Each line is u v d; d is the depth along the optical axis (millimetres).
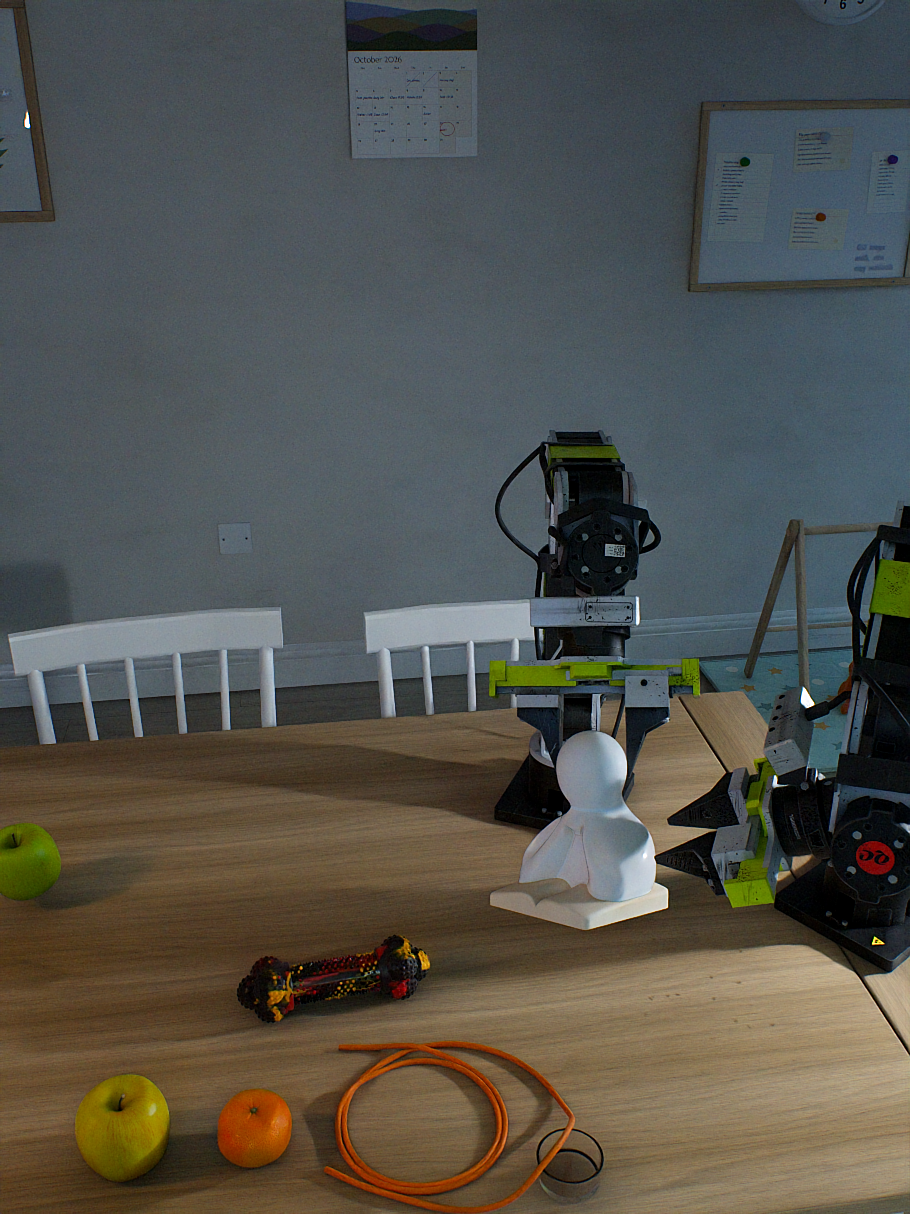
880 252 3112
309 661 3352
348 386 3066
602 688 1069
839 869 869
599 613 994
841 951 1248
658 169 2956
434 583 3325
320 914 1308
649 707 1045
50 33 2651
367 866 1385
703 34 2843
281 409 3066
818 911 1282
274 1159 1001
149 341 2950
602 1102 1068
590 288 3052
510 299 3034
